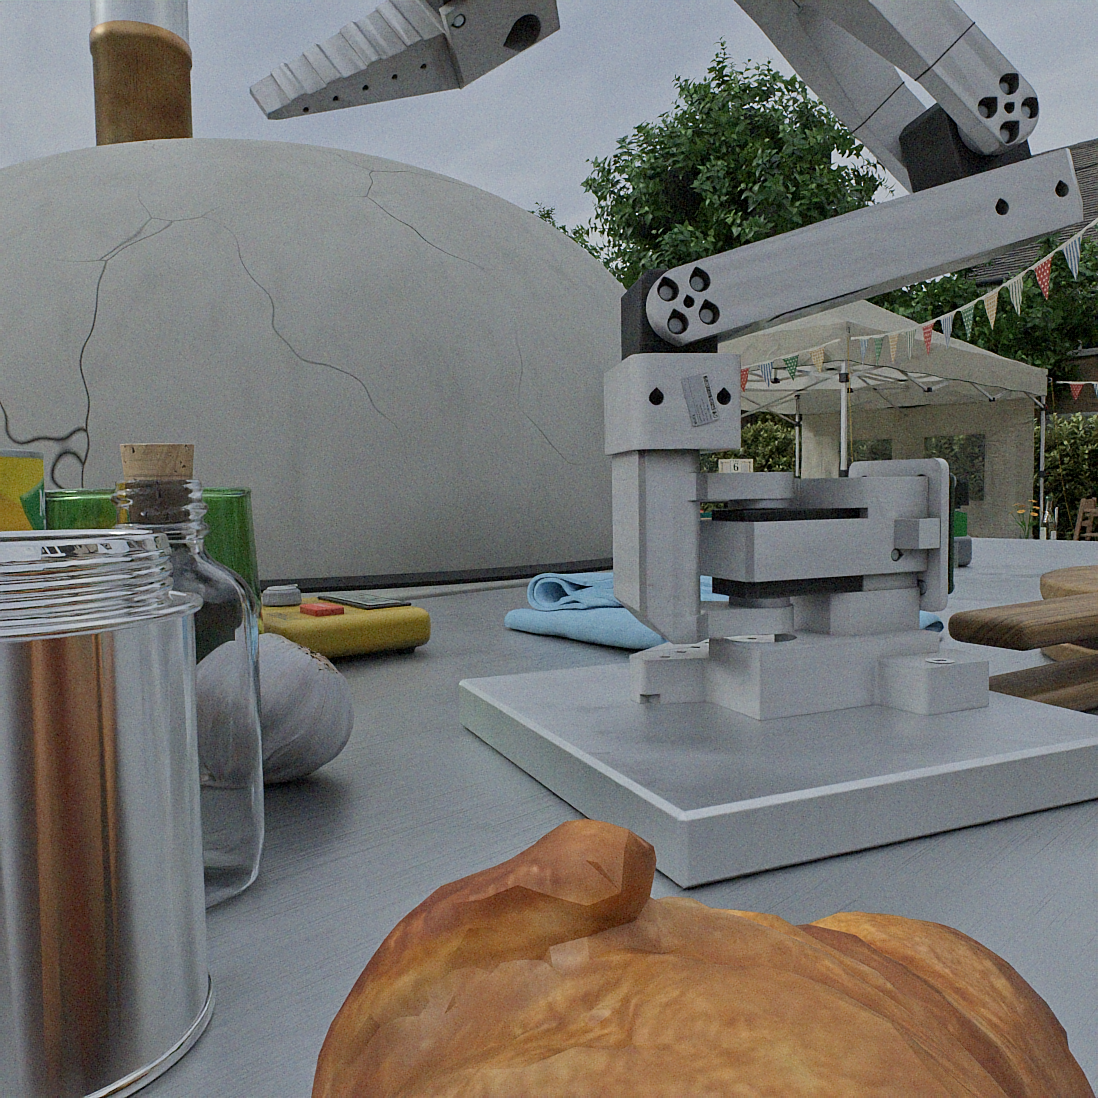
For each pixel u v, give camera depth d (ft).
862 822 0.728
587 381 3.269
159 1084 0.459
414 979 0.265
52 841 0.423
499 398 2.988
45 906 0.422
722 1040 0.199
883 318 31.221
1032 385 31.699
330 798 0.881
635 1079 0.192
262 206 2.925
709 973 0.222
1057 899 0.647
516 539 3.022
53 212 2.860
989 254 0.969
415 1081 0.240
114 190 2.920
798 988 0.212
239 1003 0.531
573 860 0.245
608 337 3.460
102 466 2.608
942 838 0.761
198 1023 0.496
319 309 2.782
